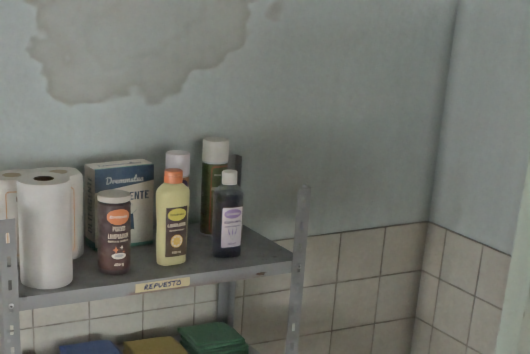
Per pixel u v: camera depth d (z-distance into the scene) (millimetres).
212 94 2371
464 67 2559
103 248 2083
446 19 2552
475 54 2515
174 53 2292
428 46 2562
